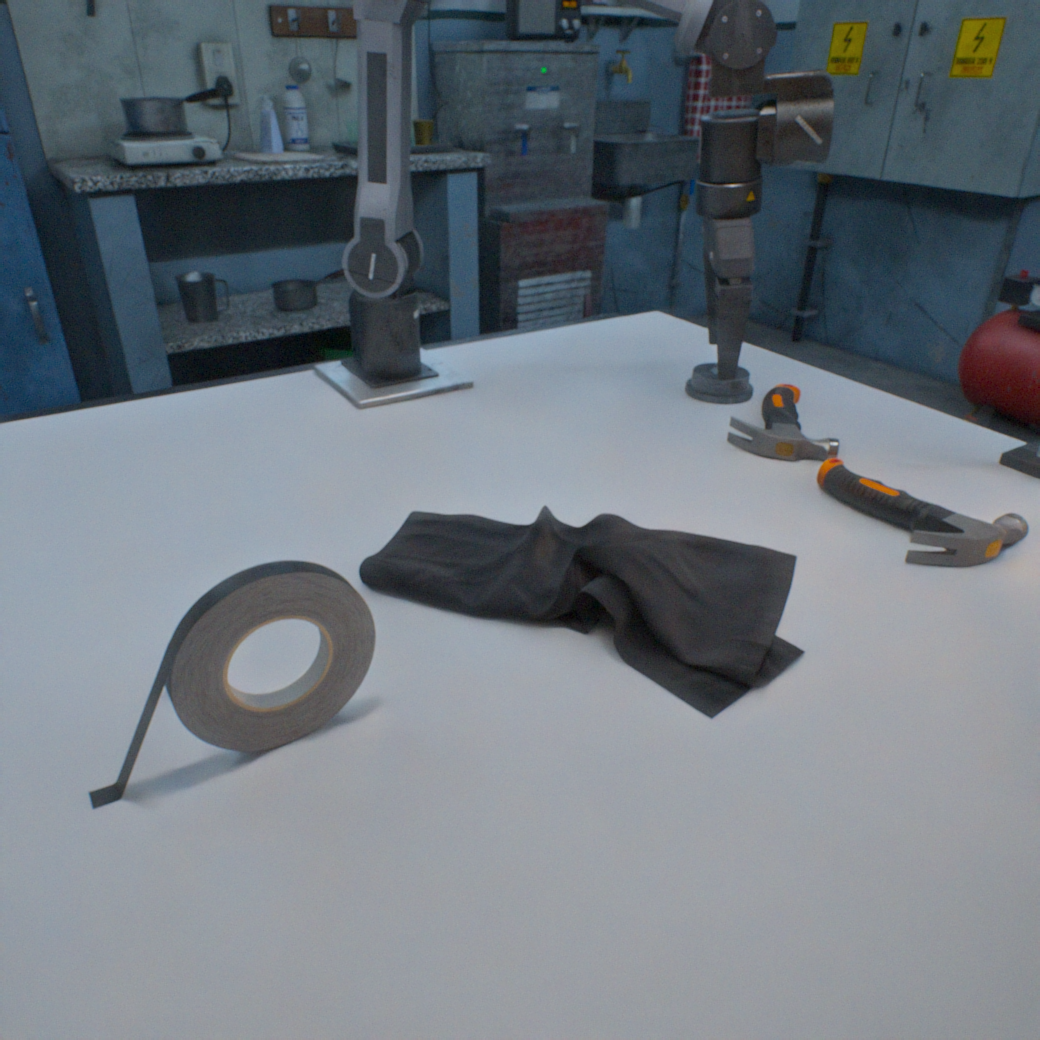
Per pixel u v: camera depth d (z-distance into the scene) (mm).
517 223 2798
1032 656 496
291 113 2558
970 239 3027
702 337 1063
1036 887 357
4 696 458
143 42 2375
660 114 3459
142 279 2217
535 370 945
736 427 758
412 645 501
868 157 3042
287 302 2617
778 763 419
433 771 412
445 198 2613
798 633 514
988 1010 310
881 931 338
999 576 573
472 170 2608
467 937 335
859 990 317
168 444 757
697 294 4008
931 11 2727
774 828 383
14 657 488
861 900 351
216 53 2439
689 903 349
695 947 332
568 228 2919
